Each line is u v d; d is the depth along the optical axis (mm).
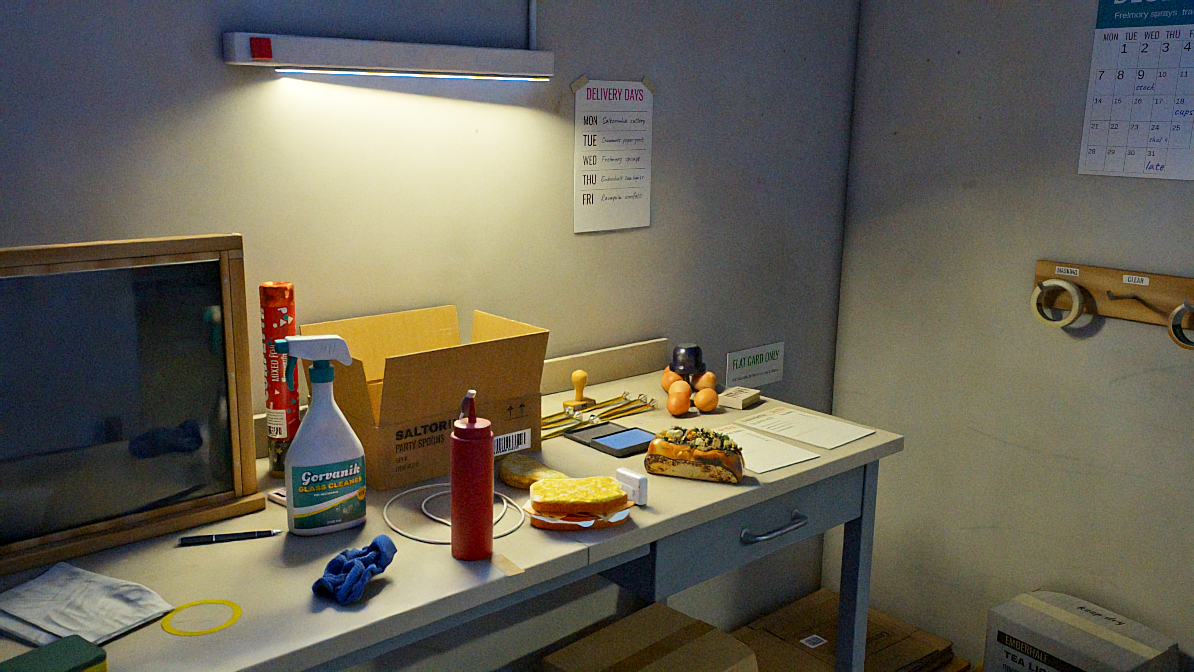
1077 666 2102
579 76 2025
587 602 2296
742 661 2037
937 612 2631
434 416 1605
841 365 2748
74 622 1152
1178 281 2090
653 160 2196
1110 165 2173
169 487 1435
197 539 1372
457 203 1889
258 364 1690
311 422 1380
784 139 2468
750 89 2358
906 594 2693
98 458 1366
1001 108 2333
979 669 2361
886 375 2648
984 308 2425
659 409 2005
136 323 1368
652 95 2159
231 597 1230
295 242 1696
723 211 2370
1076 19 2189
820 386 2741
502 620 2139
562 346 2117
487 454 1312
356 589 1216
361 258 1780
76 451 1347
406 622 1206
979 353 2450
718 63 2275
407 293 1852
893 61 2518
